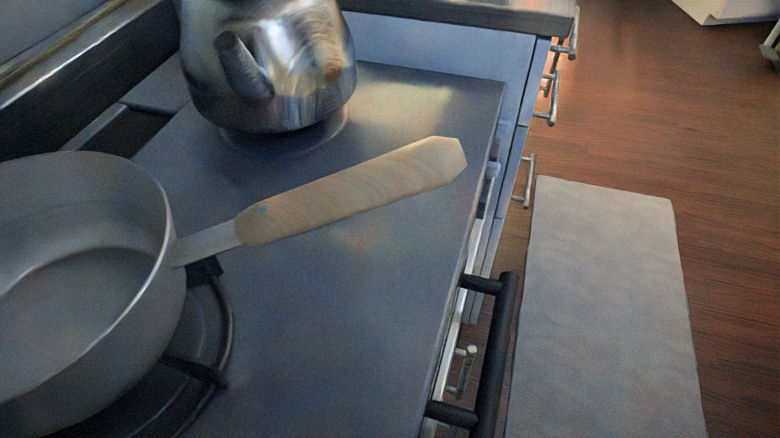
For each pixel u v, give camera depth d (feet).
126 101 1.790
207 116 1.416
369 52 2.122
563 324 3.929
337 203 0.787
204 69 1.289
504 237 4.589
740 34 7.229
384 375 1.037
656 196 4.918
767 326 3.880
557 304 4.058
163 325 0.855
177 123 1.684
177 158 1.552
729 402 3.470
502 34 1.869
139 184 0.980
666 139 5.547
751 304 4.023
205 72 1.292
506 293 1.599
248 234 0.812
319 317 1.139
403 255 1.260
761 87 6.241
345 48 1.401
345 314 1.143
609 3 8.056
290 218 0.798
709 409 3.440
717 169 5.178
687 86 6.293
